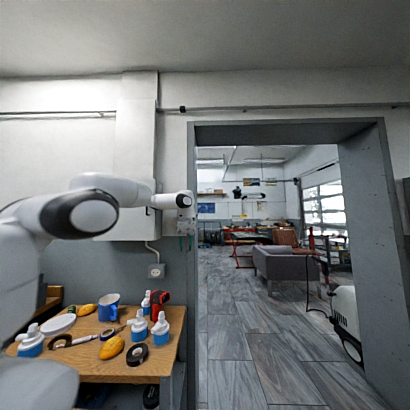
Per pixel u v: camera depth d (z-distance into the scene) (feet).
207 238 16.597
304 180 15.336
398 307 2.516
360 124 2.860
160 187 2.617
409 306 2.410
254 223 18.043
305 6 2.098
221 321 4.820
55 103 3.023
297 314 5.134
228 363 3.445
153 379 1.383
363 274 3.074
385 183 2.671
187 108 2.816
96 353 1.615
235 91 2.957
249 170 19.589
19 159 2.901
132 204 1.233
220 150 15.537
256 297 6.224
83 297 2.576
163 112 2.942
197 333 2.924
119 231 2.306
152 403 1.657
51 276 2.629
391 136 2.775
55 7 2.090
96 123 2.950
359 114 2.840
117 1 2.036
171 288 2.558
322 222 12.840
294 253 9.100
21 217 0.689
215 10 2.132
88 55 2.713
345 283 7.440
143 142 2.687
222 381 3.071
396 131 2.783
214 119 2.899
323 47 2.612
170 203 1.921
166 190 2.759
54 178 2.838
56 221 0.625
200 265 10.325
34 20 2.226
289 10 2.138
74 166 2.857
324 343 3.964
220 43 2.540
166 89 2.999
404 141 2.758
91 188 0.836
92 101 3.008
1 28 2.317
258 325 4.632
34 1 2.030
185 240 2.646
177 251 2.627
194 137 2.948
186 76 3.022
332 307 4.228
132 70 2.998
